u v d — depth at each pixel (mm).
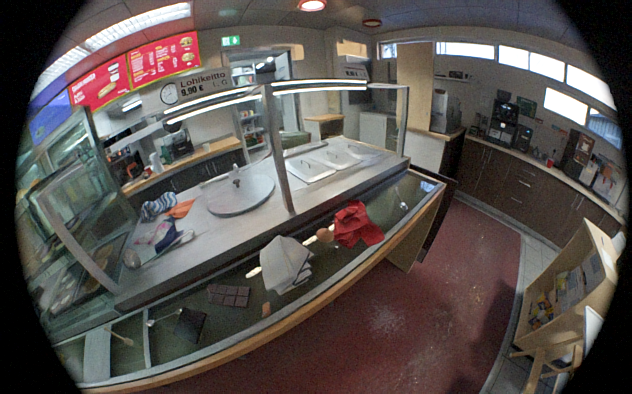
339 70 536
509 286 837
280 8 1242
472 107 1704
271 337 317
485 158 1492
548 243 917
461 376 479
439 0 782
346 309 1067
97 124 1240
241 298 372
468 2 603
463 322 780
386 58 2486
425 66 1146
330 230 523
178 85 272
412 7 1093
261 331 314
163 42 959
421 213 606
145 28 584
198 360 226
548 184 838
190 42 1179
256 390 589
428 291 1067
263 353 809
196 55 1322
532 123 1022
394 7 1188
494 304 783
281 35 1849
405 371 636
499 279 932
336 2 1205
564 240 677
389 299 1083
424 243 1094
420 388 515
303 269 432
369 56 2572
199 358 228
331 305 1079
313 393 595
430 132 1490
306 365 751
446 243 1414
